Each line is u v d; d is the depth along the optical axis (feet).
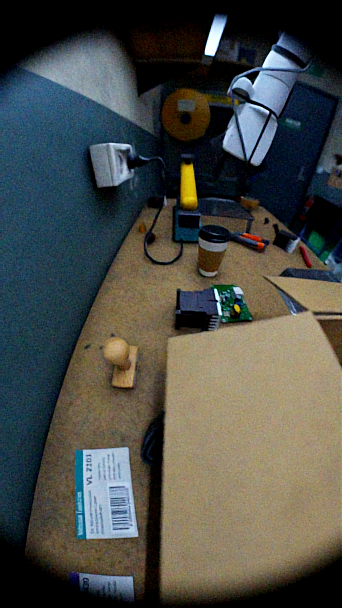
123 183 1.414
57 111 0.435
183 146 5.099
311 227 7.409
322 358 0.286
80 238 0.843
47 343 0.620
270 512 0.165
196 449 0.268
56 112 0.432
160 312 0.995
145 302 1.044
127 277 1.204
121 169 0.945
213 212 1.689
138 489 0.447
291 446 0.218
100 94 0.675
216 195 5.339
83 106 0.575
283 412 0.258
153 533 0.350
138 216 2.077
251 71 0.497
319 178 5.483
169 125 2.467
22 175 0.394
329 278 1.166
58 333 0.699
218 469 0.234
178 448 0.278
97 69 0.551
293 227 7.548
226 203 1.992
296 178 5.763
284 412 0.257
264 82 0.531
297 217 7.029
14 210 0.401
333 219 6.858
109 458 0.508
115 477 0.466
